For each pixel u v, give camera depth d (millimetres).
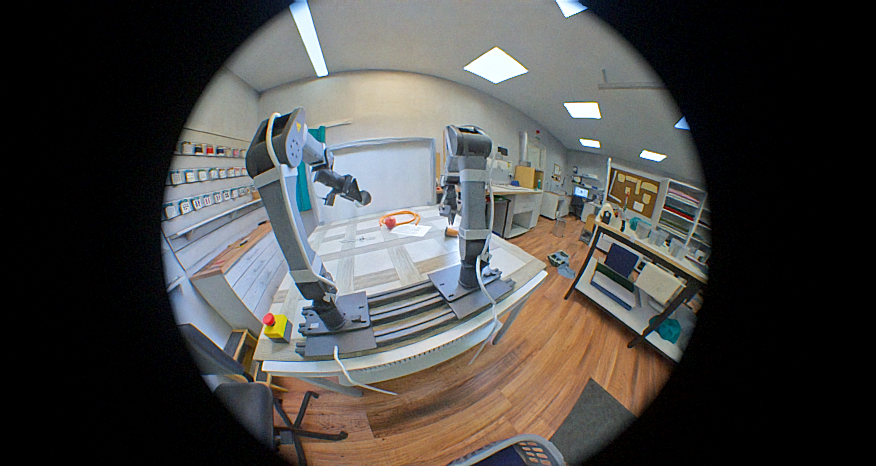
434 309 368
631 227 559
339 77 767
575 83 553
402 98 1275
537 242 2277
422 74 1165
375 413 345
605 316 665
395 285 451
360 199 511
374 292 416
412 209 1260
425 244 701
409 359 257
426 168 1247
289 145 106
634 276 870
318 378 248
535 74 762
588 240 2096
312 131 922
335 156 855
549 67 534
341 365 161
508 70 862
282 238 148
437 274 451
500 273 454
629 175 964
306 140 177
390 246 684
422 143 1130
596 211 2866
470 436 229
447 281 408
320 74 586
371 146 958
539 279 442
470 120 1779
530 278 450
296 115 100
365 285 441
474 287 378
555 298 1129
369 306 351
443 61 887
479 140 282
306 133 165
